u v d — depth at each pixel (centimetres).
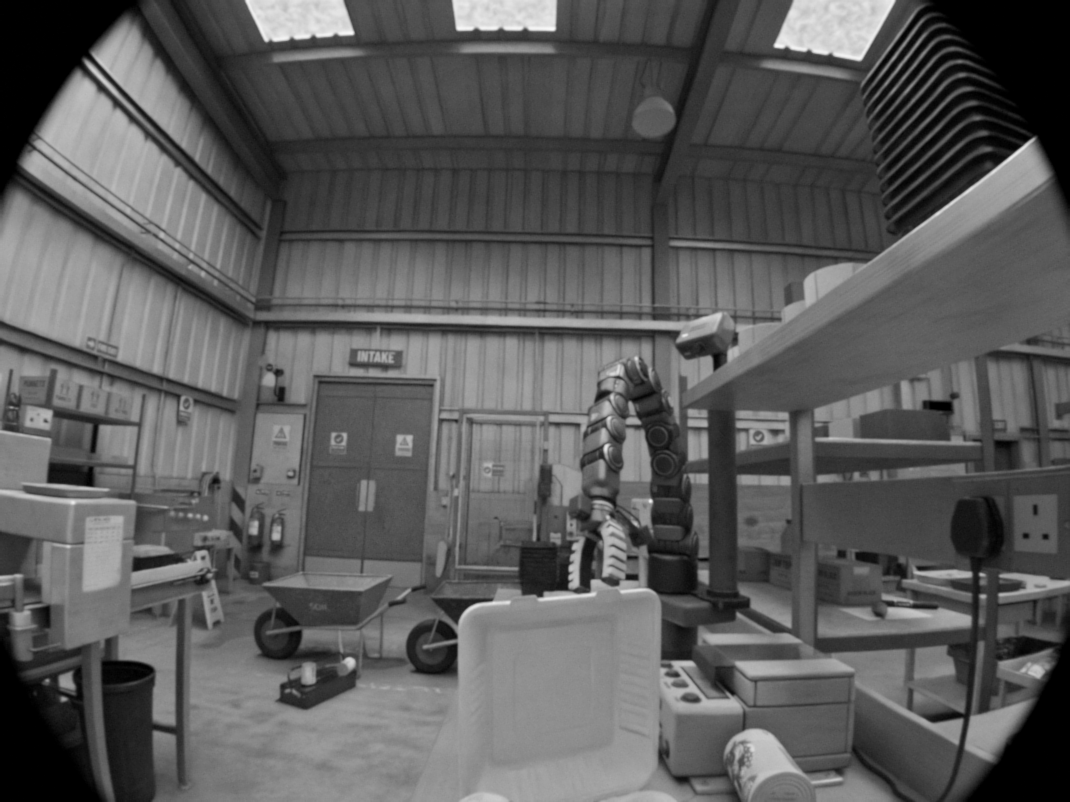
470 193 671.6
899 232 41.5
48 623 117.2
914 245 32.1
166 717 222.8
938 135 35.3
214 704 246.6
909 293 35.9
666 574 94.1
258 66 490.4
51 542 118.1
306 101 559.9
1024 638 241.6
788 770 48.4
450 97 558.9
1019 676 178.6
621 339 638.1
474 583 360.5
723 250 653.9
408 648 323.6
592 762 52.0
